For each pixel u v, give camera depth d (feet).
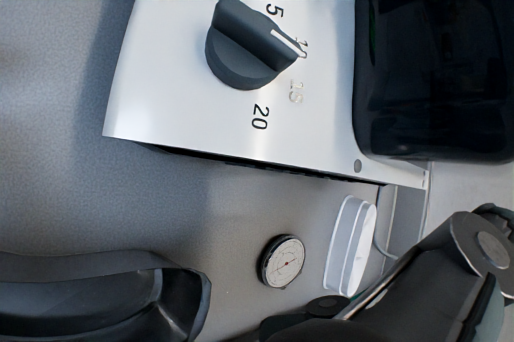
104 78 0.362
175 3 0.206
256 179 0.554
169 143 0.210
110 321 0.385
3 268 0.240
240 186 0.531
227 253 0.526
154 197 0.428
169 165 0.439
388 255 0.922
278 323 0.219
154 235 0.431
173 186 0.447
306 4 0.245
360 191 0.835
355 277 0.716
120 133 0.198
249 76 0.201
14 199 0.297
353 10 0.269
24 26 0.280
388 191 0.994
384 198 0.973
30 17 0.282
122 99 0.197
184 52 0.211
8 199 0.292
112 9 0.353
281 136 0.240
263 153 0.235
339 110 0.259
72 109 0.339
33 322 0.307
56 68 0.318
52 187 0.330
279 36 0.173
